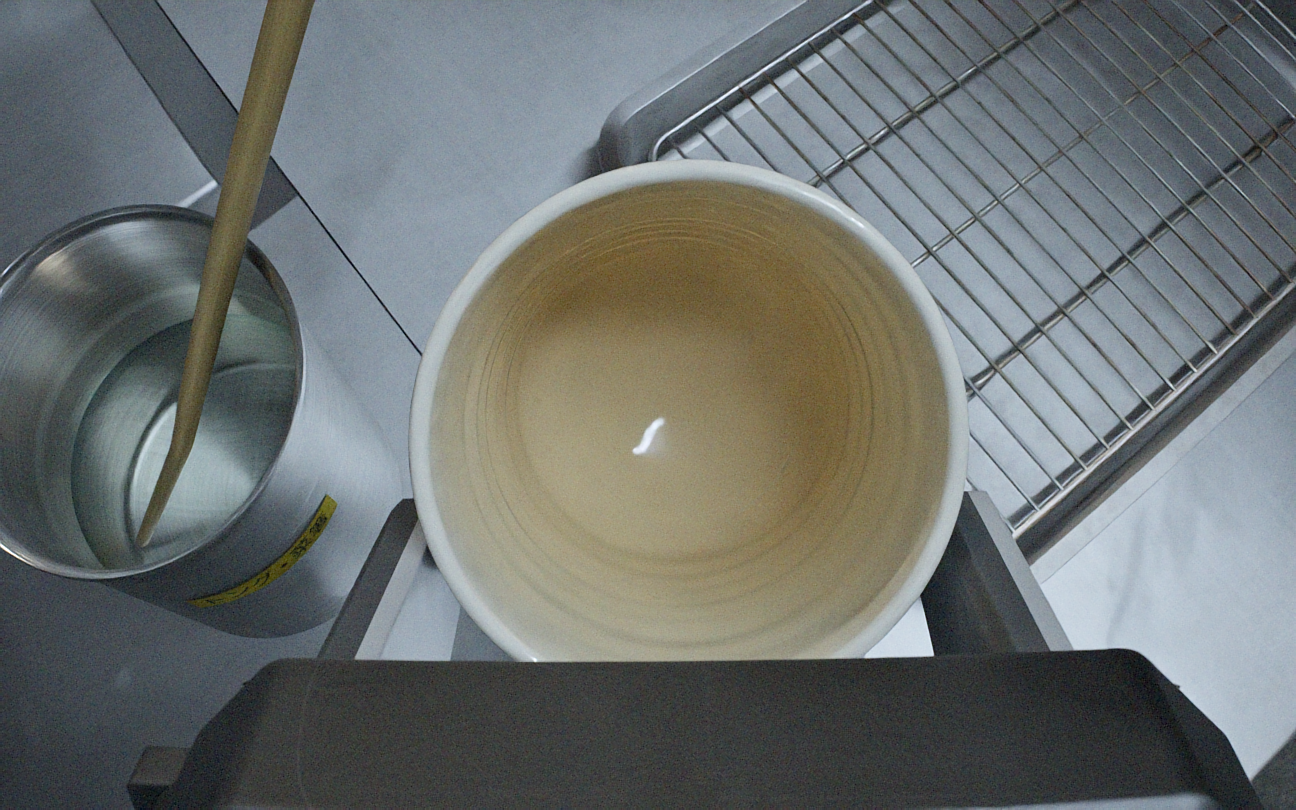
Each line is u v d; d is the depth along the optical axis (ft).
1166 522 1.423
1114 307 1.510
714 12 1.666
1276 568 1.400
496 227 1.562
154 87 1.646
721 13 1.665
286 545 1.119
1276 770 3.784
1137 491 1.319
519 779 0.345
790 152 1.587
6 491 1.063
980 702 0.369
